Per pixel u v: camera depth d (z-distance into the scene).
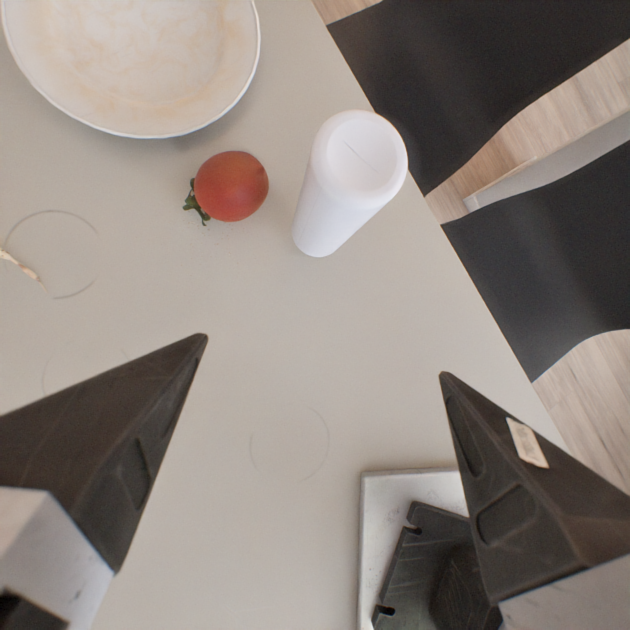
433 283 0.325
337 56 0.314
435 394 0.321
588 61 0.492
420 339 0.320
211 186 0.230
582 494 0.064
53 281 0.262
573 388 1.237
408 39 0.667
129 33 0.274
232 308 0.287
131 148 0.276
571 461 0.074
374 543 0.291
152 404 0.065
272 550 0.286
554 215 0.664
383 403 0.310
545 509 0.060
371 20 0.656
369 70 0.659
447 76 0.668
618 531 0.057
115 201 0.272
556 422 1.218
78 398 0.062
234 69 0.277
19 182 0.260
